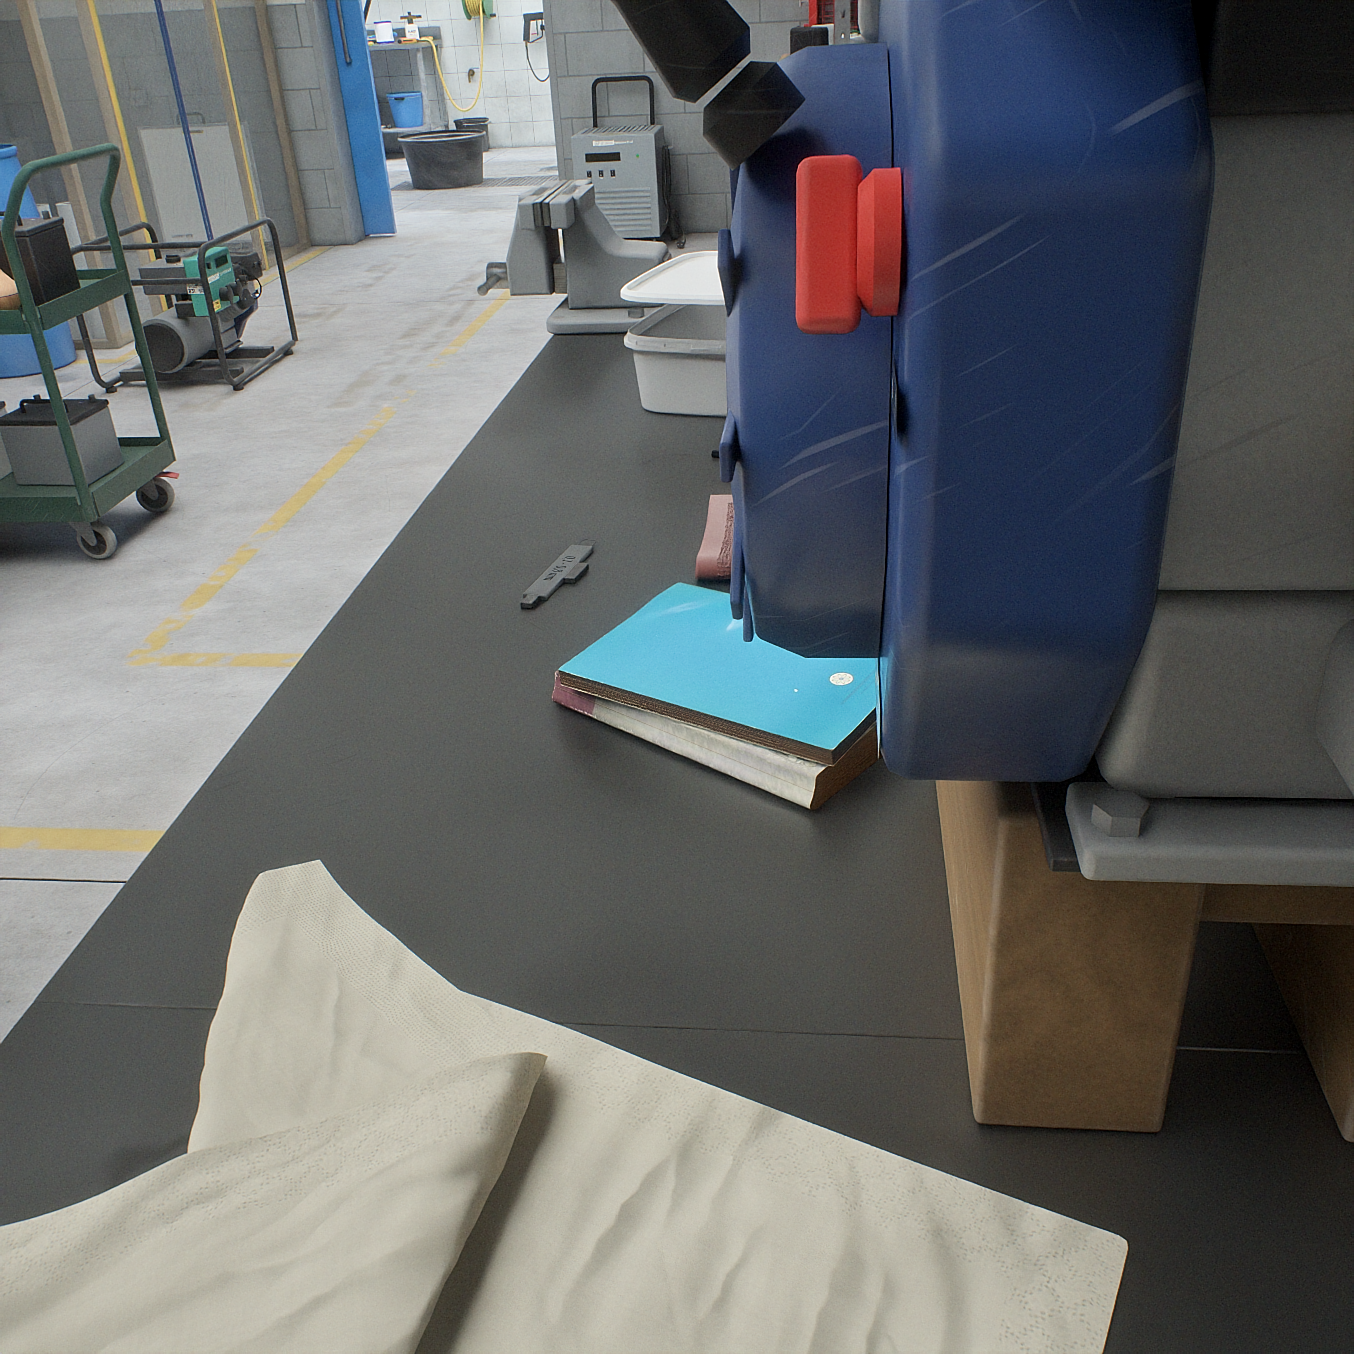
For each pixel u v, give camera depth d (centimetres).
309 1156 40.3
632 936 51.2
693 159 674.9
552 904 53.3
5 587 314.4
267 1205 39.0
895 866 54.3
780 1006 47.4
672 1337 36.0
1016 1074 40.6
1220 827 32.2
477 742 65.0
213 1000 49.2
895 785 59.7
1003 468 25.3
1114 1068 40.1
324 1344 34.3
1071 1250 37.7
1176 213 22.7
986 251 23.3
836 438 29.2
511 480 99.0
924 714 30.4
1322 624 29.9
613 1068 44.9
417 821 59.1
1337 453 27.5
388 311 562.9
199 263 434.3
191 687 263.6
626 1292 37.3
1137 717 31.6
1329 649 30.1
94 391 470.7
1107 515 25.5
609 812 58.9
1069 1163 40.6
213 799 61.6
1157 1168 40.2
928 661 28.0
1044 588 26.4
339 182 700.0
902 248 24.3
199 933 52.8
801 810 58.3
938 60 23.8
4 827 221.8
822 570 31.0
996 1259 37.6
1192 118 22.6
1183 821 32.5
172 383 475.0
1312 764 31.6
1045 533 25.8
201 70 679.8
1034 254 23.3
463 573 83.8
